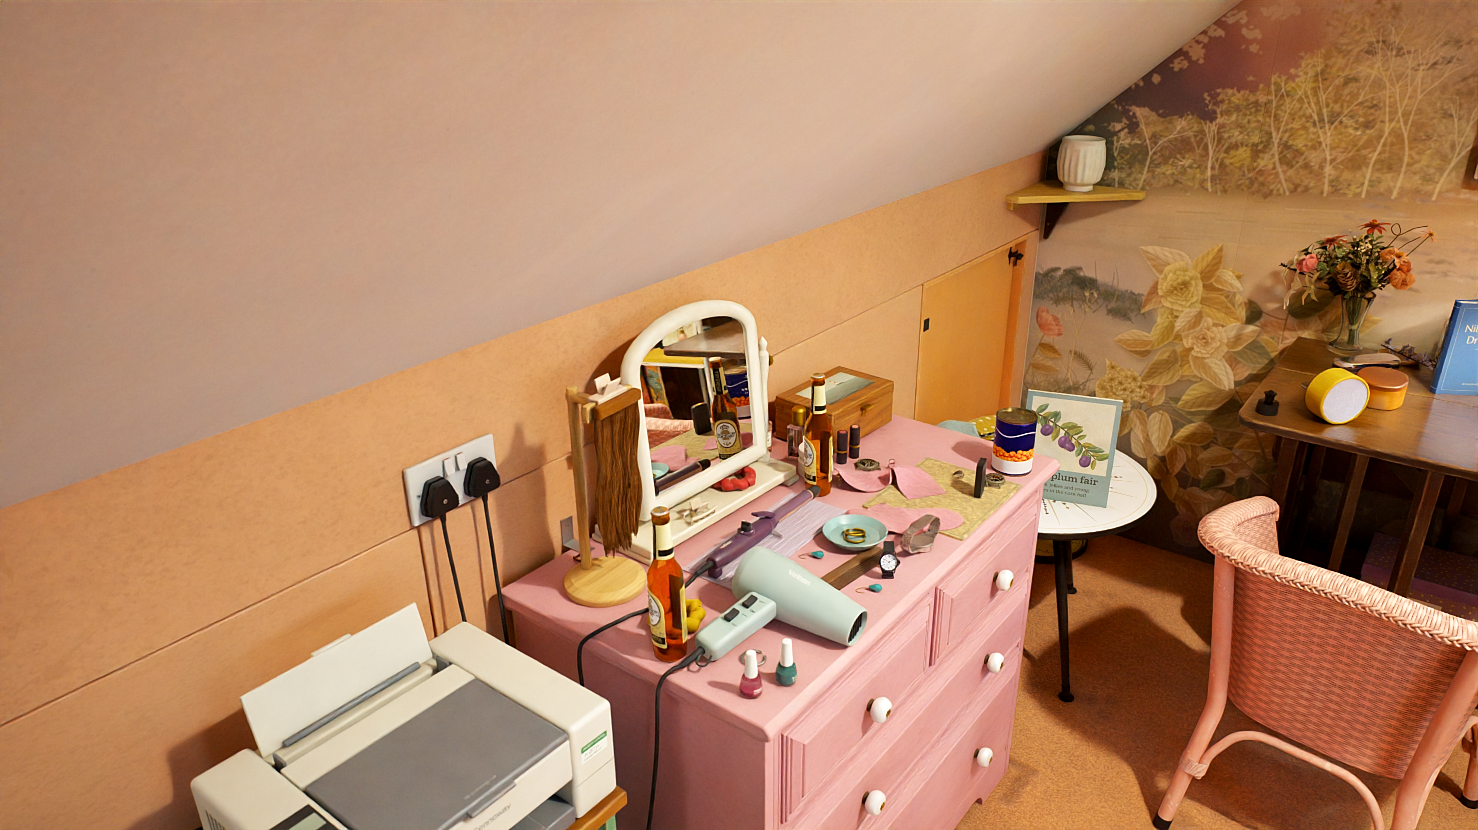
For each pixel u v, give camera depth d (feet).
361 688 4.133
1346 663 5.886
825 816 4.875
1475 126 7.585
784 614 4.712
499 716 3.990
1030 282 10.072
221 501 3.903
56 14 1.649
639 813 5.094
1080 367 10.136
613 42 2.811
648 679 4.562
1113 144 9.235
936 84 5.176
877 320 7.738
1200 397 9.501
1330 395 6.924
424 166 2.837
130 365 2.914
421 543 4.749
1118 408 7.503
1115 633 8.954
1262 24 8.211
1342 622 5.777
